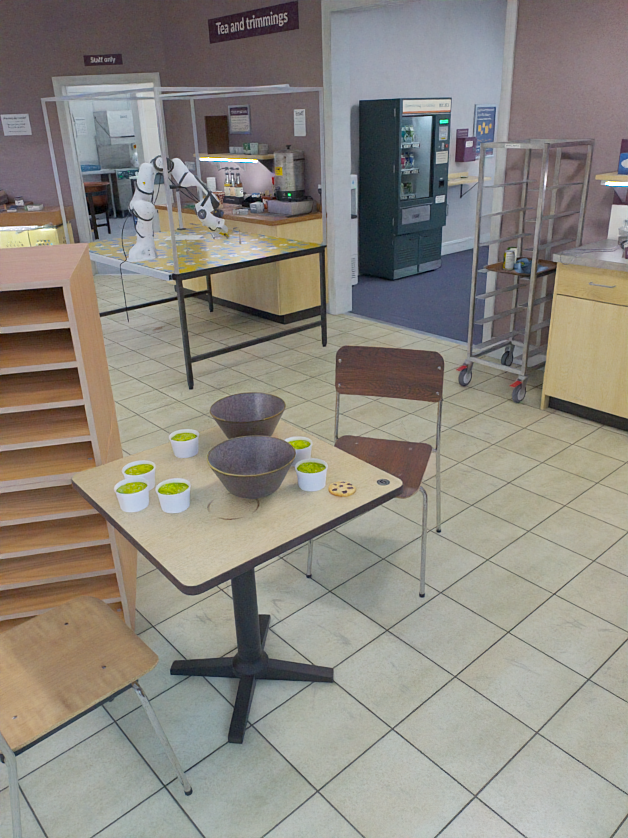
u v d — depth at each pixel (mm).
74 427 2117
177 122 7202
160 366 5061
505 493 3242
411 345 5333
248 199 6489
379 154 6940
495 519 3039
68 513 2148
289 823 1764
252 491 1765
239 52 6142
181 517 1755
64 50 7117
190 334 5788
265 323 6025
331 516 1738
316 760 1934
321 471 1860
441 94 7780
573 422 3945
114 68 7129
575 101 4040
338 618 2475
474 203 8761
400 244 7215
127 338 5738
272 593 2616
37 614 2270
